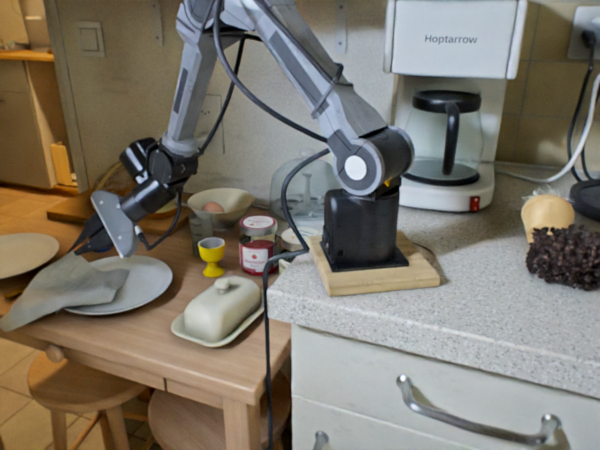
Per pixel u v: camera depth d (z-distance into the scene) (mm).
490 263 645
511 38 670
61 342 804
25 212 3147
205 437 972
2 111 3252
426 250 678
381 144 556
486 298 571
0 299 884
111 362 836
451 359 528
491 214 789
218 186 1327
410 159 594
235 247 1064
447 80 864
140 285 913
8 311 850
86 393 1080
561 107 947
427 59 710
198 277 951
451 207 778
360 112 578
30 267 968
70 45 1340
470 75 701
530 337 505
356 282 573
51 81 3230
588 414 536
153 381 812
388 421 644
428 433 627
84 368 1153
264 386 709
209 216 1079
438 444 627
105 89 1350
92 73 1347
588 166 967
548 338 504
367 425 660
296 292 583
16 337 917
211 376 704
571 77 923
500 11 660
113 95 1348
